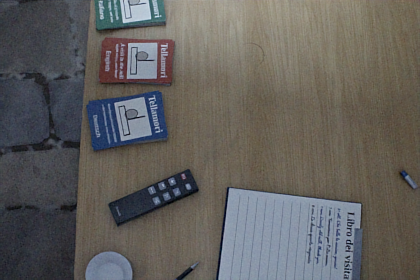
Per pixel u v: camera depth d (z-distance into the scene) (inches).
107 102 45.46
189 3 49.22
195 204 43.36
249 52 47.70
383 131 45.54
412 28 48.84
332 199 43.62
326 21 48.86
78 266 41.66
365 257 42.15
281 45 47.98
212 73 47.00
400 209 43.41
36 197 73.65
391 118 45.93
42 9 83.06
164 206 43.28
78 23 82.28
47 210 73.11
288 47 47.93
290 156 44.73
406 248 42.39
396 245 42.47
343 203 42.99
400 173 44.17
